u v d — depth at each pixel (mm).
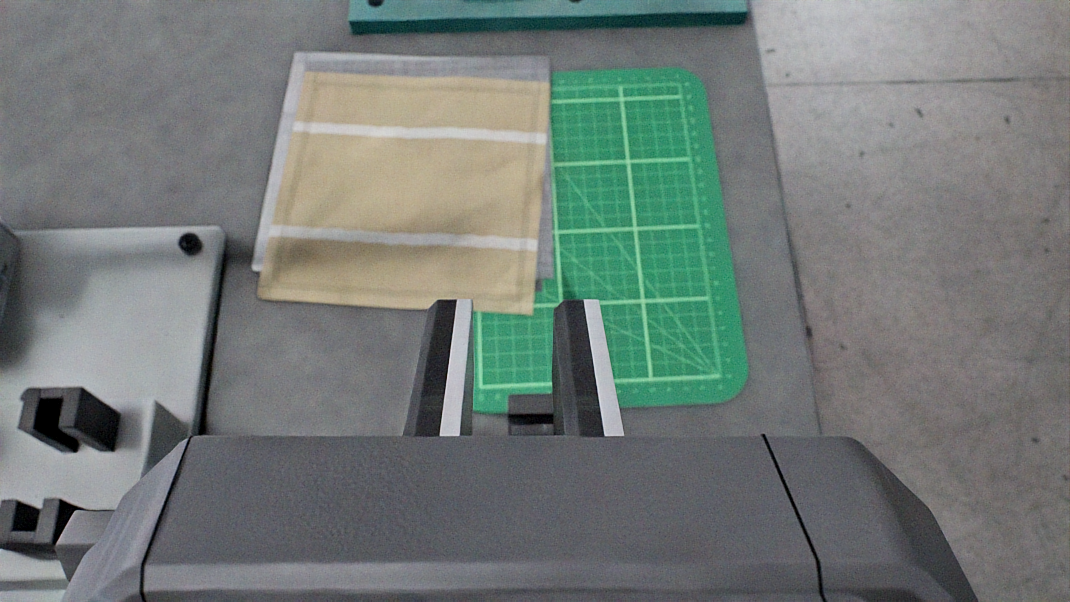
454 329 171
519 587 103
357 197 586
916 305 1482
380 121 611
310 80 626
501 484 115
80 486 456
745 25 650
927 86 1670
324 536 107
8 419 471
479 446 121
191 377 524
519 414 432
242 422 526
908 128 1631
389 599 103
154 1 663
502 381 533
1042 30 1725
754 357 542
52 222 584
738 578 104
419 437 122
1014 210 1557
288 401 532
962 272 1507
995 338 1457
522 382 532
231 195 592
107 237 563
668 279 560
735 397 531
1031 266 1512
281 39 647
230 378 538
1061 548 1317
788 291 560
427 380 154
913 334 1461
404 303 556
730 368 535
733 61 636
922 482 1359
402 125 609
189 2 662
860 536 108
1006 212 1556
